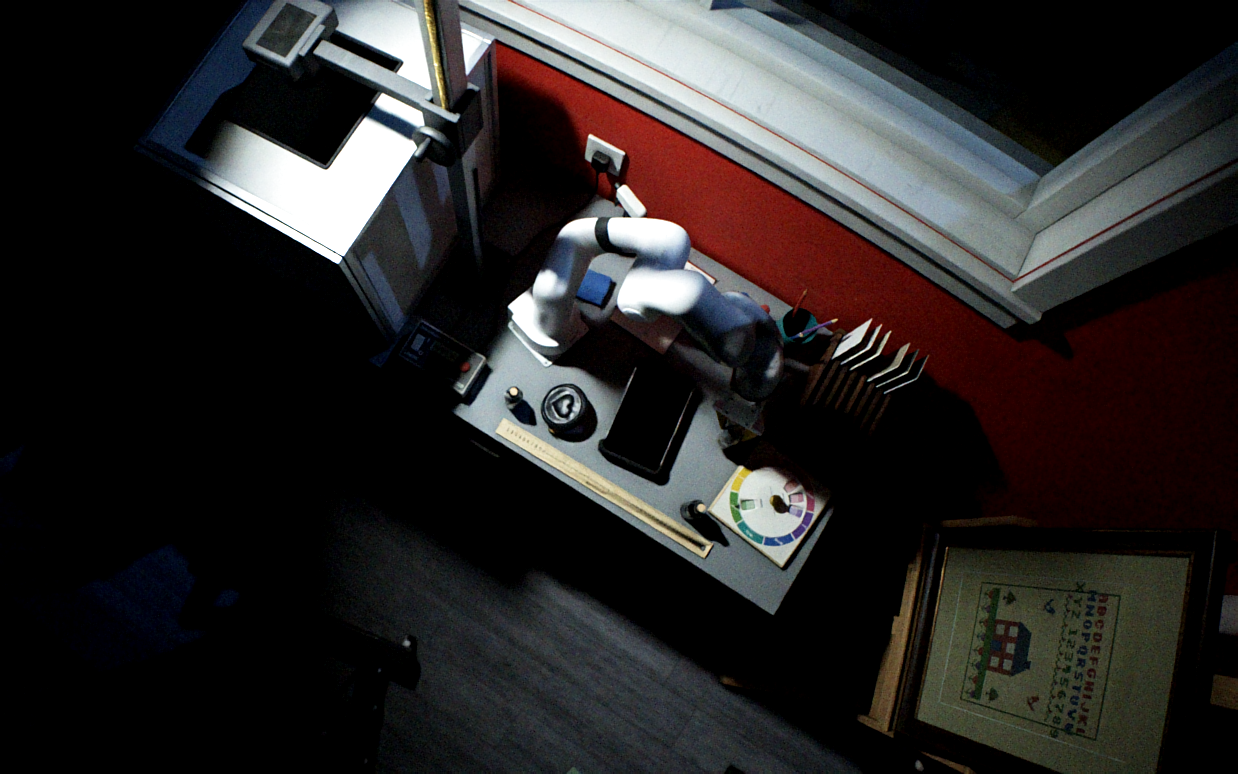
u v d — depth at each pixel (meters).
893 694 1.445
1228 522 1.036
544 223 1.482
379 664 2.117
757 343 1.083
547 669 2.174
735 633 2.117
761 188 1.134
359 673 2.092
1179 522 1.129
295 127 1.465
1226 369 0.787
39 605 2.083
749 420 1.213
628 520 1.406
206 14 1.705
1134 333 0.846
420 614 2.235
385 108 1.062
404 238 1.233
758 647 2.046
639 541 1.915
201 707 2.290
